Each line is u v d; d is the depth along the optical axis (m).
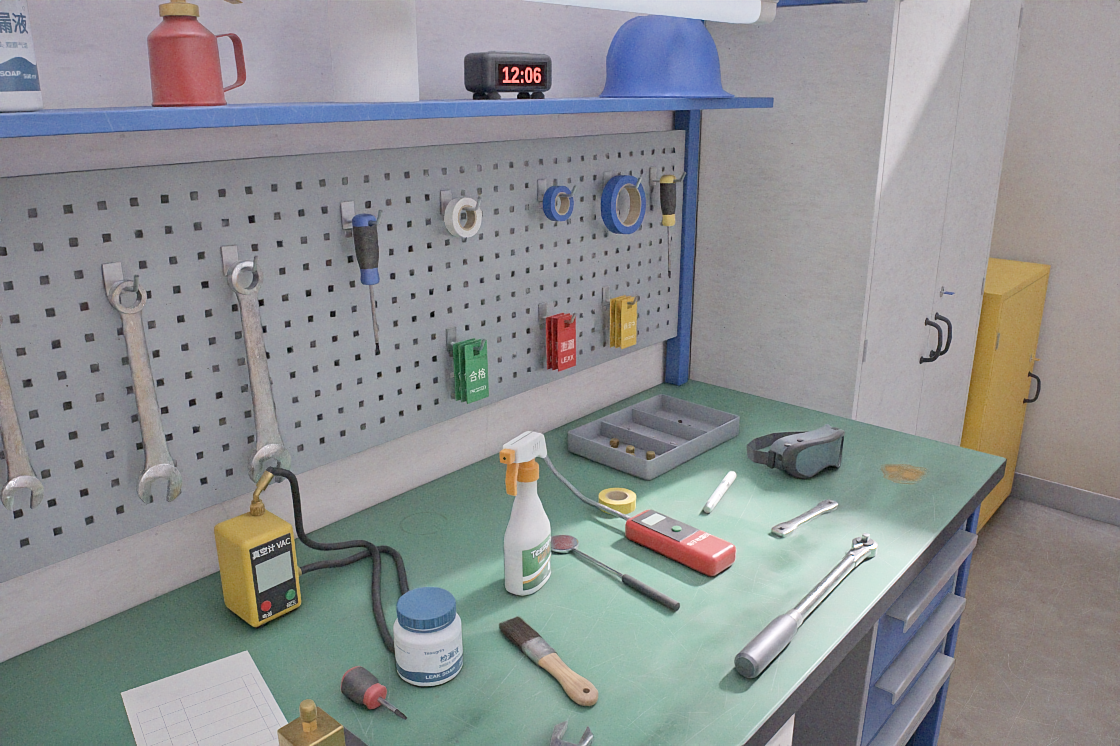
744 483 1.520
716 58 1.526
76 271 1.020
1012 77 2.270
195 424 1.137
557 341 1.591
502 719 0.950
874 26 1.642
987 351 2.538
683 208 1.895
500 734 0.928
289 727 0.821
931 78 1.823
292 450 1.261
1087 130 2.788
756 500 1.457
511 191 1.490
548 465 1.468
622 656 1.057
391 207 1.306
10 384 0.955
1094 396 2.960
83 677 1.012
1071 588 2.620
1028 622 2.455
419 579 1.225
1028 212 2.967
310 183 1.193
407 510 1.426
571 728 0.936
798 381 1.934
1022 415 3.038
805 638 1.089
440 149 1.354
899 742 1.455
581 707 0.969
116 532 1.084
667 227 1.791
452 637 0.996
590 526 1.373
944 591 1.609
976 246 2.320
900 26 1.647
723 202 1.955
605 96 1.514
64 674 1.017
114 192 0.999
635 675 1.022
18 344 0.953
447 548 1.308
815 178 1.796
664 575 1.234
